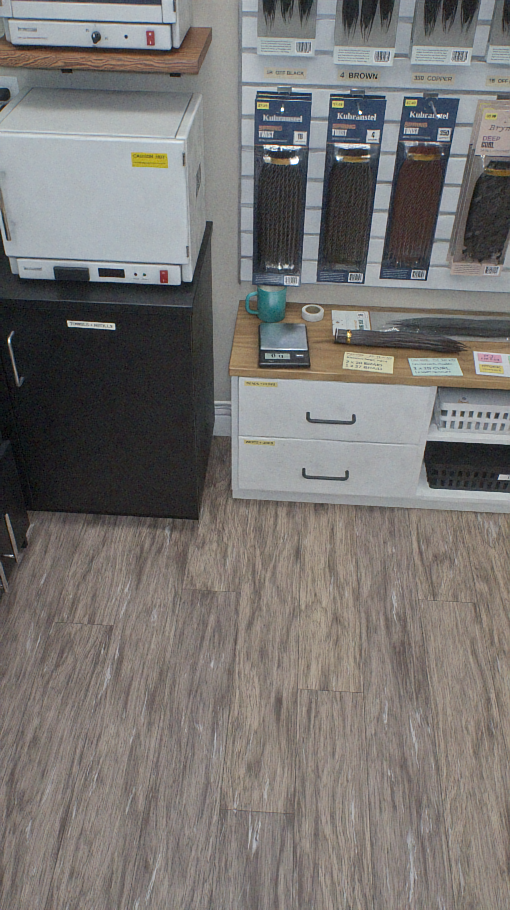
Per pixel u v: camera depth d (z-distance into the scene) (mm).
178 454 2065
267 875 1563
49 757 1741
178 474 2111
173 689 1876
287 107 1819
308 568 2171
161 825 1633
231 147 2001
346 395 2049
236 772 1723
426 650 1974
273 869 1572
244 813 1655
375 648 1975
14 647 1958
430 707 1853
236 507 2347
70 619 2025
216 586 2117
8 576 2012
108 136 1614
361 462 2192
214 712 1832
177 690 1874
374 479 2230
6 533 1980
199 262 1930
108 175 1654
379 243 2122
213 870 1569
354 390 2037
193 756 1749
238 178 2029
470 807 1674
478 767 1742
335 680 1903
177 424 2001
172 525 2285
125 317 1808
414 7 1758
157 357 1873
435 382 2004
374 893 1541
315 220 2091
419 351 2088
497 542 2258
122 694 1864
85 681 1888
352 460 2190
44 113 1708
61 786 1692
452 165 1977
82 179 1663
